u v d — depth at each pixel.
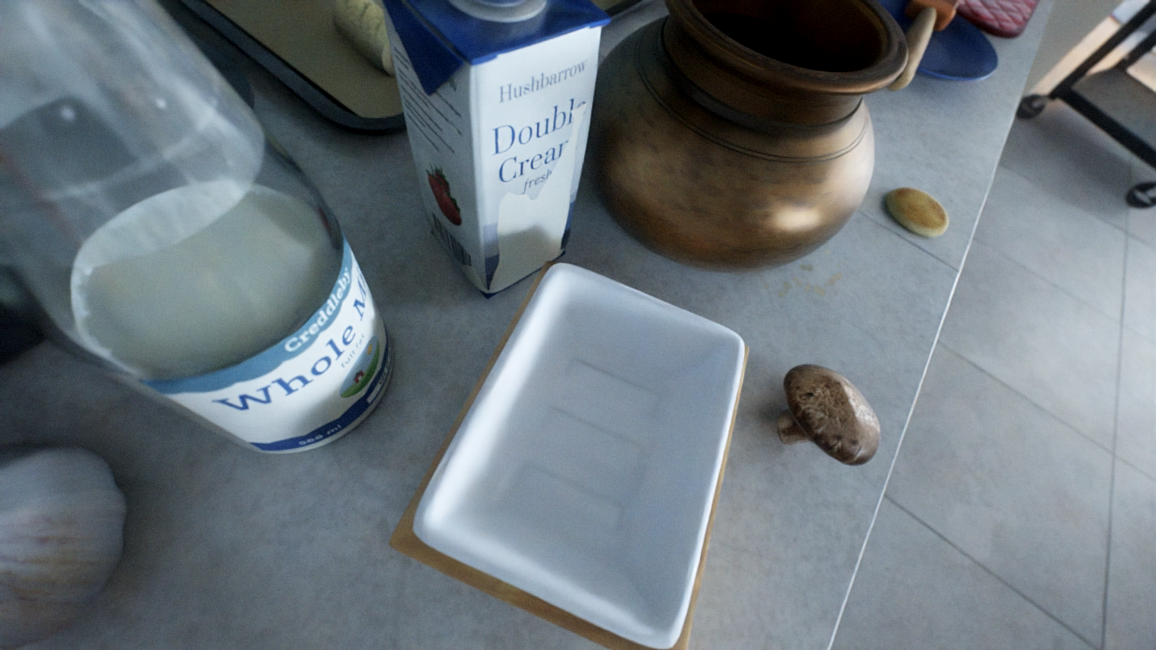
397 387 0.201
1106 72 2.226
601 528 0.164
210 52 0.196
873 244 0.295
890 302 0.273
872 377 0.244
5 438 0.169
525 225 0.200
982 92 0.419
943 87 0.412
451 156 0.165
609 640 0.137
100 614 0.149
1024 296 1.640
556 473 0.172
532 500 0.165
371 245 0.235
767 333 0.247
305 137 0.263
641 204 0.200
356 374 0.162
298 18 0.307
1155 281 1.802
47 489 0.131
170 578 0.157
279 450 0.170
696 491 0.151
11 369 0.180
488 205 0.174
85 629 0.147
